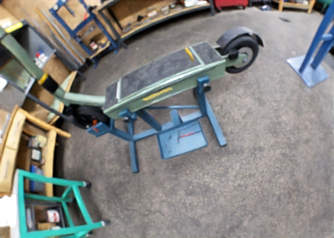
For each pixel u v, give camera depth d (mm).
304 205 344
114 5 1365
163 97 478
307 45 733
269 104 719
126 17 1656
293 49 796
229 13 1419
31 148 875
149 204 711
